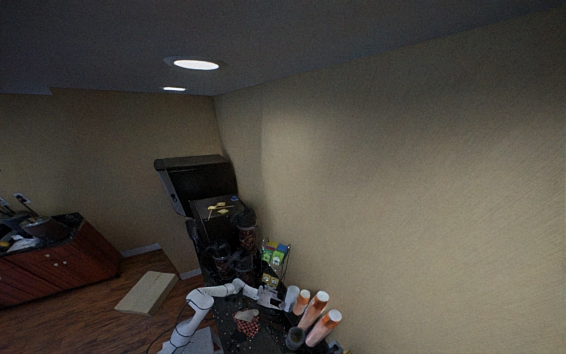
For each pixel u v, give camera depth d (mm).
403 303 449
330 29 236
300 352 991
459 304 340
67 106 1007
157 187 1526
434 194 318
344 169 472
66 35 272
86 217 2239
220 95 1125
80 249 1980
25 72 565
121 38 279
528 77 203
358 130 402
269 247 890
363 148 406
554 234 223
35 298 2193
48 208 2003
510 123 224
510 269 266
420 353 454
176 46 309
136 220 2559
